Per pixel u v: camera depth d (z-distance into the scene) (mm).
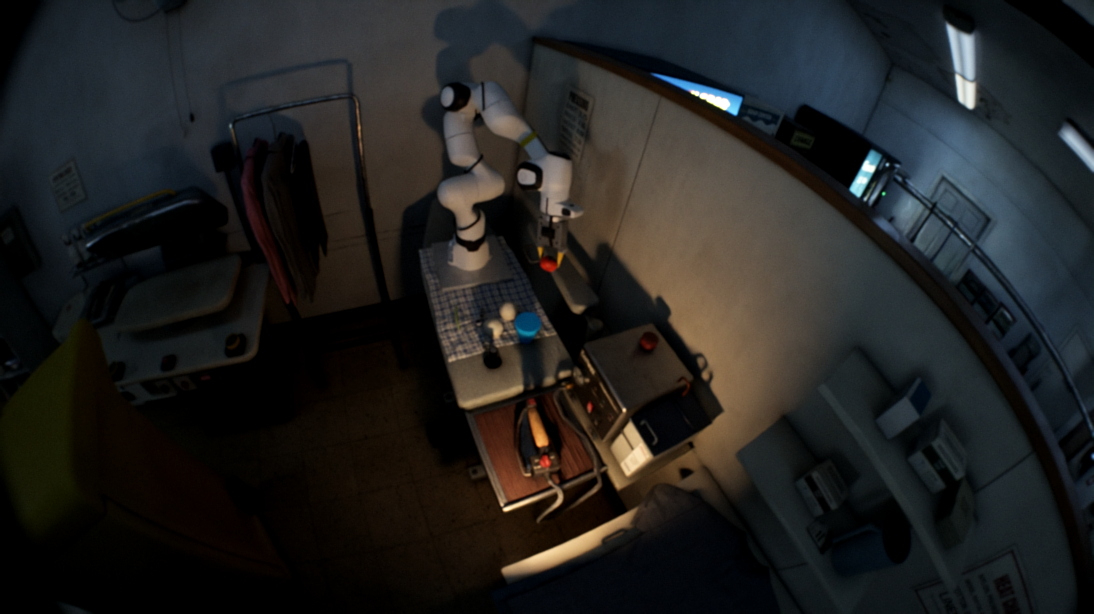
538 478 891
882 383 477
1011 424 227
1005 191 1870
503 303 1242
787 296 685
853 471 544
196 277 989
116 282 776
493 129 1035
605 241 1301
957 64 1282
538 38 1416
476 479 1562
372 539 1230
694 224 900
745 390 828
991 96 1267
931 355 397
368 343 2032
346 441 1551
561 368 1159
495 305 1302
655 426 836
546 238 1087
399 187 1711
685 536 803
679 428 841
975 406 305
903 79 2781
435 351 2115
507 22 1356
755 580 698
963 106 2110
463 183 1136
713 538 801
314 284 1403
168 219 747
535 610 610
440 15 1199
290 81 1051
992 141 1873
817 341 628
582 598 650
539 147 1099
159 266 1077
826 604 541
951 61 1429
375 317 2189
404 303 2271
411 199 1796
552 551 745
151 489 404
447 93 990
